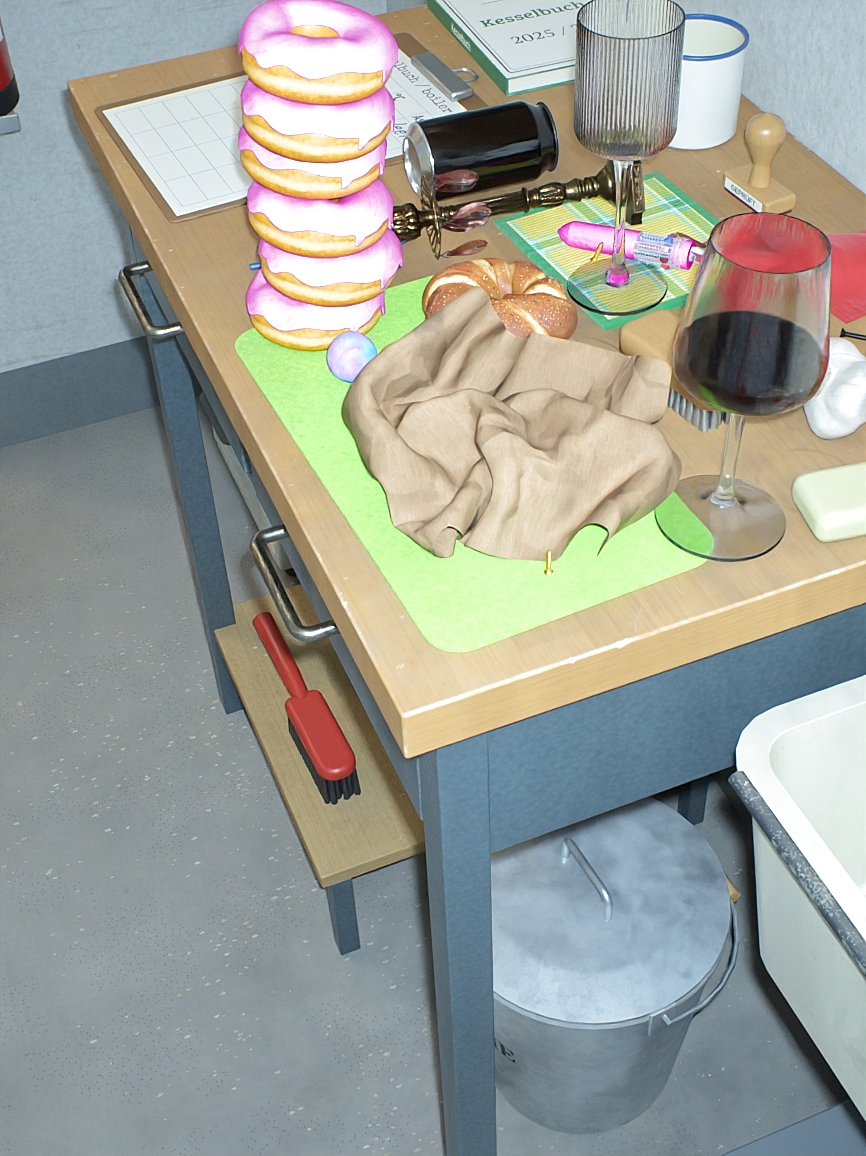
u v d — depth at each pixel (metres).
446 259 1.218
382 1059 1.685
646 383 0.972
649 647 0.923
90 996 1.757
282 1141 1.622
